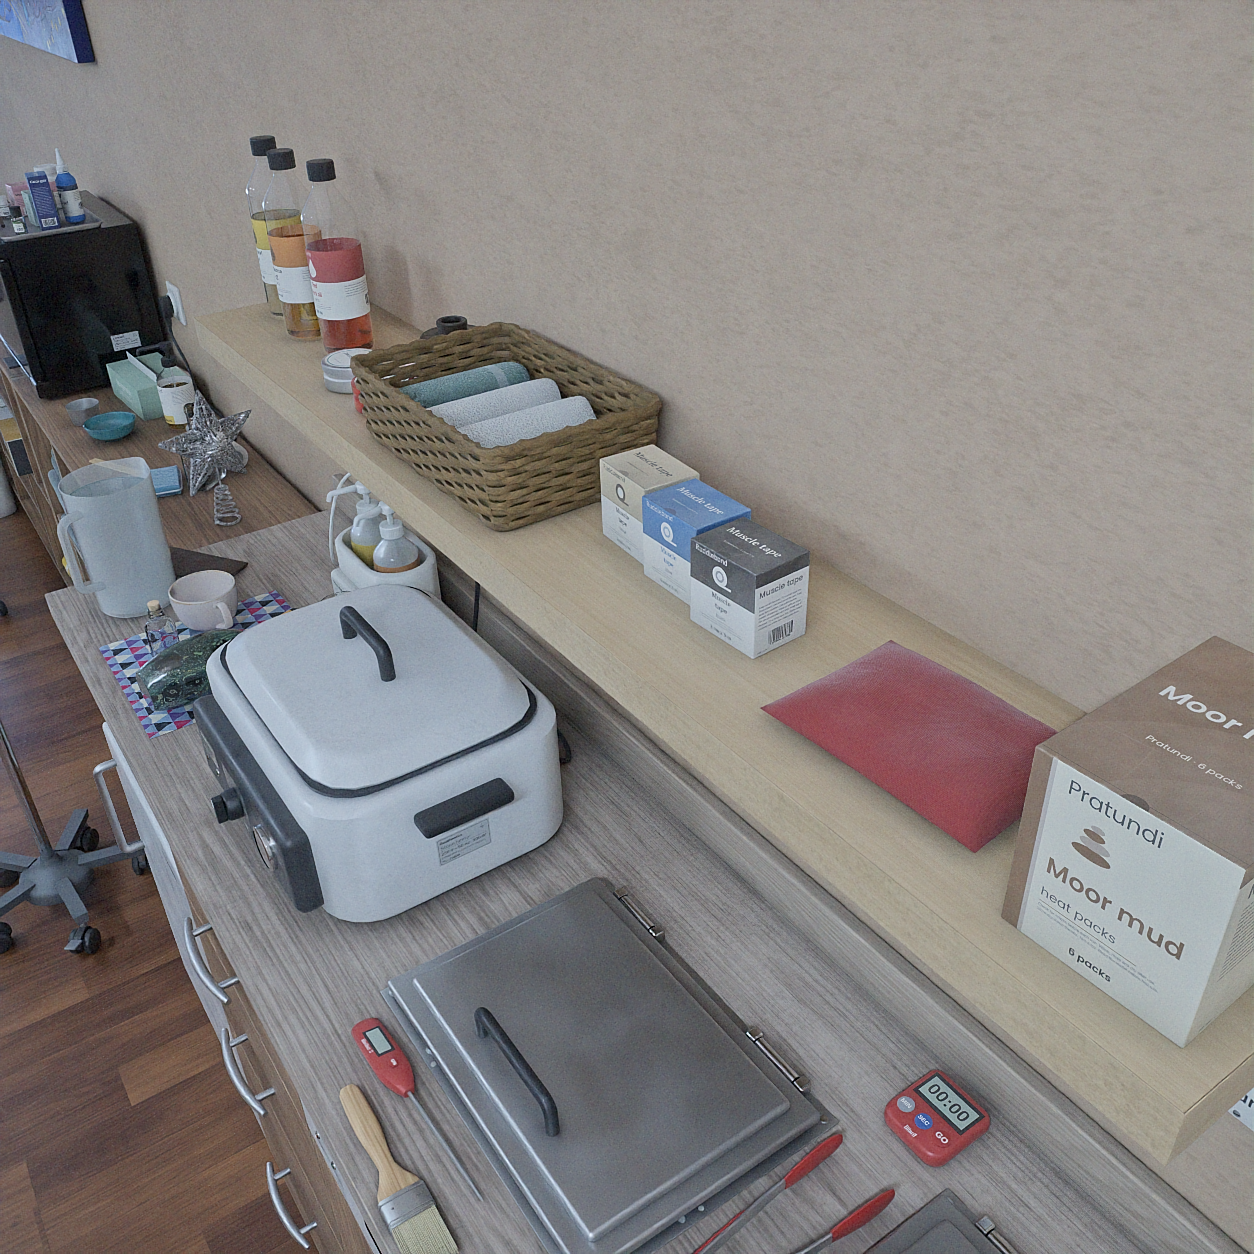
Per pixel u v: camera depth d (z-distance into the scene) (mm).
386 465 1162
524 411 1113
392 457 1178
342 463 1252
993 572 822
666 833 1300
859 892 698
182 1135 1957
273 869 1179
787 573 839
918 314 801
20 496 3825
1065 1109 930
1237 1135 804
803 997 1105
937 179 750
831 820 710
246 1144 1940
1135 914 560
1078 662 785
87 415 2488
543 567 981
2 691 3071
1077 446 728
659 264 1031
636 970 1102
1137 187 639
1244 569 661
